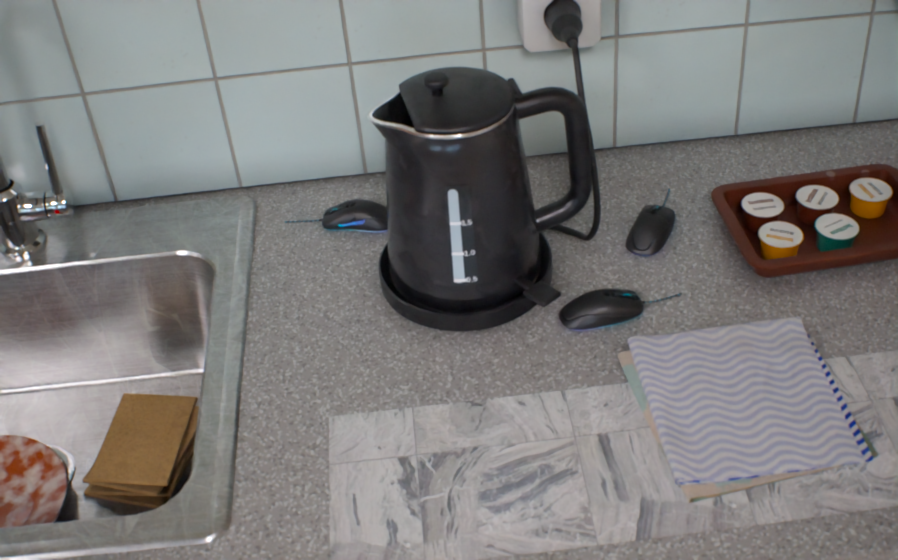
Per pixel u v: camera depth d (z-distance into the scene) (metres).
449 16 1.221
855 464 0.951
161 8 1.183
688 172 1.304
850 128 1.354
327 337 1.125
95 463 1.178
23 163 1.288
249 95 1.260
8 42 1.190
